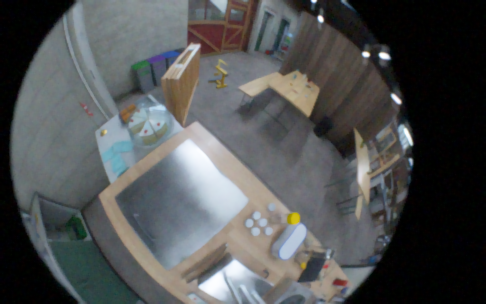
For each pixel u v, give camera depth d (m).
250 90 1.581
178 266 0.328
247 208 0.463
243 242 0.395
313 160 1.690
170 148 0.559
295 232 0.359
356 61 0.567
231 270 0.277
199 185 0.485
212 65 2.768
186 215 0.425
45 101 0.192
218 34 2.580
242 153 1.624
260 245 0.388
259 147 1.694
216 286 0.242
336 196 1.389
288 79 1.404
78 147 0.639
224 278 0.258
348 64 0.769
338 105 1.437
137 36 1.247
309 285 0.224
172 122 0.683
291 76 1.500
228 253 0.361
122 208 0.399
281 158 1.644
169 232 0.386
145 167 0.504
